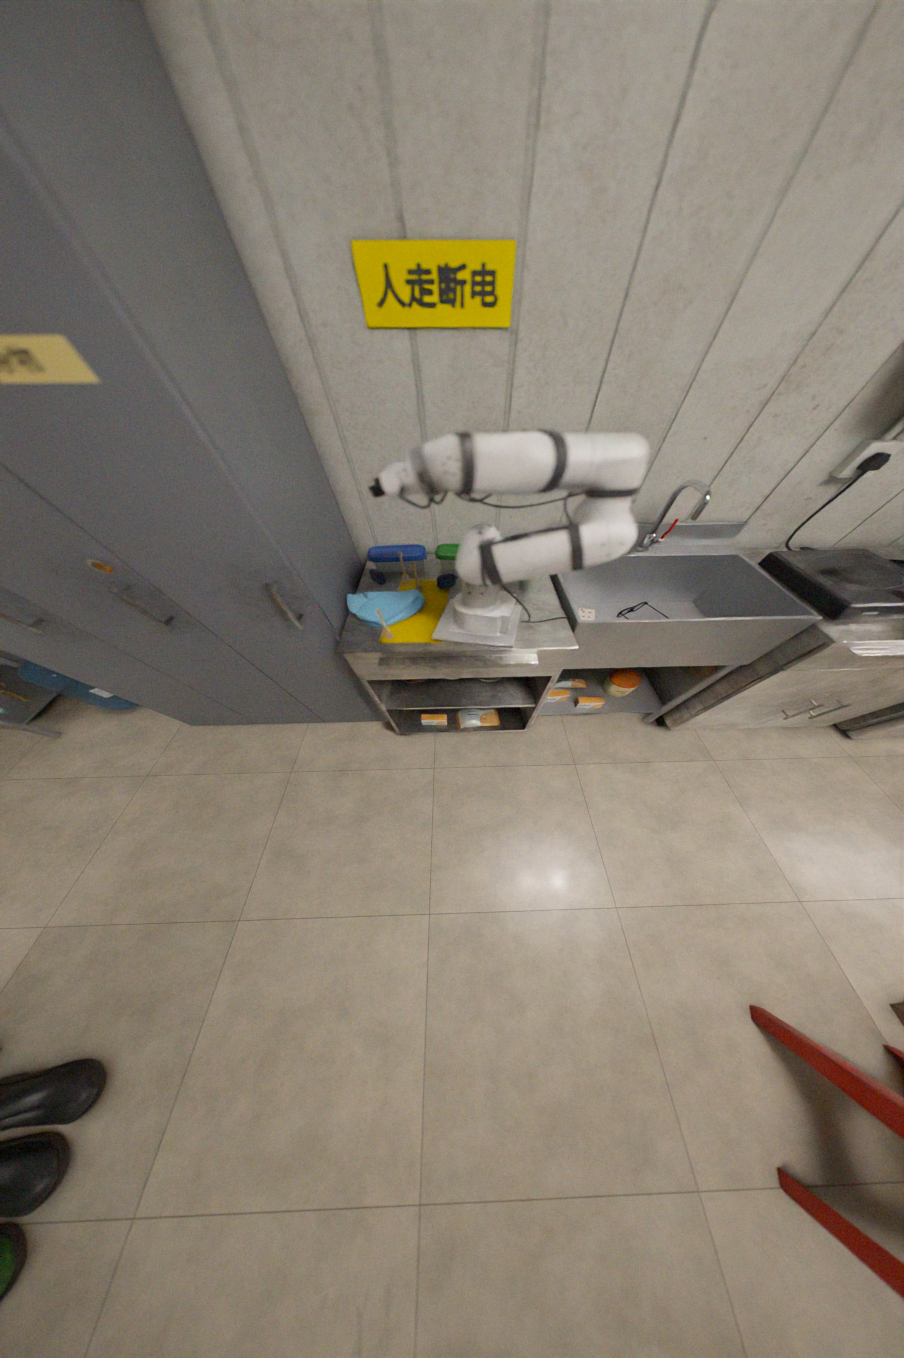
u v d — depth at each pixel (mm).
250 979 895
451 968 909
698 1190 674
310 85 388
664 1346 571
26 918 990
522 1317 588
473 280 525
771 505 911
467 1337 577
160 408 382
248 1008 857
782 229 491
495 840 1135
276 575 626
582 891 1032
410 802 1228
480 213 471
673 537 982
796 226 489
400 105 400
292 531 622
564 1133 722
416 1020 841
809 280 538
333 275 519
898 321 584
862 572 832
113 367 348
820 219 484
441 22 360
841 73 392
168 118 377
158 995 875
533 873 1066
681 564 1002
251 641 828
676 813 1196
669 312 566
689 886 1039
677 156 436
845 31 370
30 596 659
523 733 1434
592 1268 618
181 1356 567
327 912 997
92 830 1164
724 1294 601
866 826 1162
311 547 700
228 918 988
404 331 579
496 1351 569
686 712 1254
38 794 1255
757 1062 790
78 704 1556
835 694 1040
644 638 818
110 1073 783
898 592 769
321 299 542
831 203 472
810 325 586
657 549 990
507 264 511
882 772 1302
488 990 878
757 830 1154
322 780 1289
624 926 971
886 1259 530
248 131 414
